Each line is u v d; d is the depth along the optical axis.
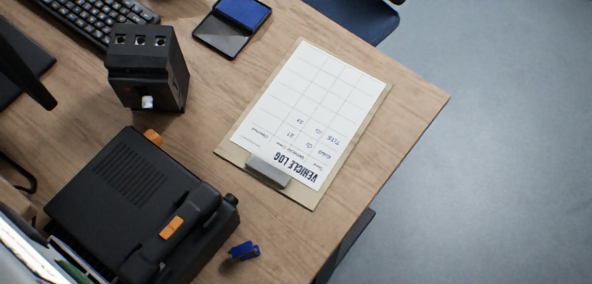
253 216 0.991
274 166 1.015
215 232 0.893
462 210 1.761
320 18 1.169
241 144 1.043
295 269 0.953
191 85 1.102
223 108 1.081
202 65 1.121
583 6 2.091
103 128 1.062
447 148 1.849
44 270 0.353
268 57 1.129
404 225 1.740
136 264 0.828
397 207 1.764
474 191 1.787
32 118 1.071
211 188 0.886
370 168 1.029
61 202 0.913
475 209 1.763
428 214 1.755
